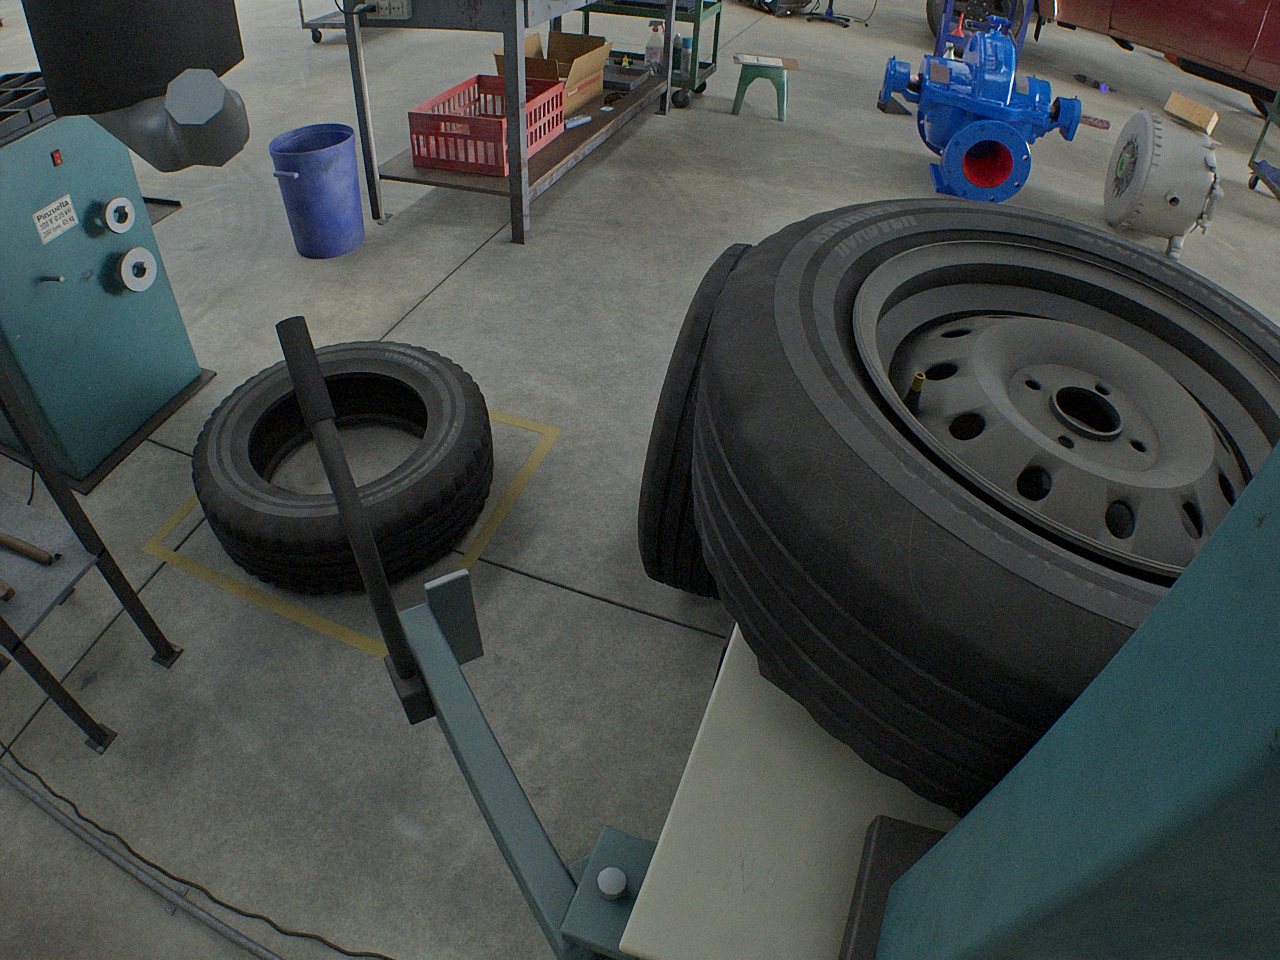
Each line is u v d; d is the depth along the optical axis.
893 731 0.430
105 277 1.508
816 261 0.590
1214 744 0.184
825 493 0.424
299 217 2.266
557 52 3.079
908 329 0.647
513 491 1.649
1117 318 0.665
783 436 0.455
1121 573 0.414
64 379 1.475
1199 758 0.190
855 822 0.551
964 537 0.386
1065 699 0.340
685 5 3.233
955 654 0.370
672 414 1.074
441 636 0.915
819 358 0.493
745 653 0.664
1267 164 3.474
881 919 0.471
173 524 1.538
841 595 0.415
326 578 1.363
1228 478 0.499
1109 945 0.259
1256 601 0.185
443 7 1.978
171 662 1.291
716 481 0.530
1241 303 0.613
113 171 1.435
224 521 1.324
